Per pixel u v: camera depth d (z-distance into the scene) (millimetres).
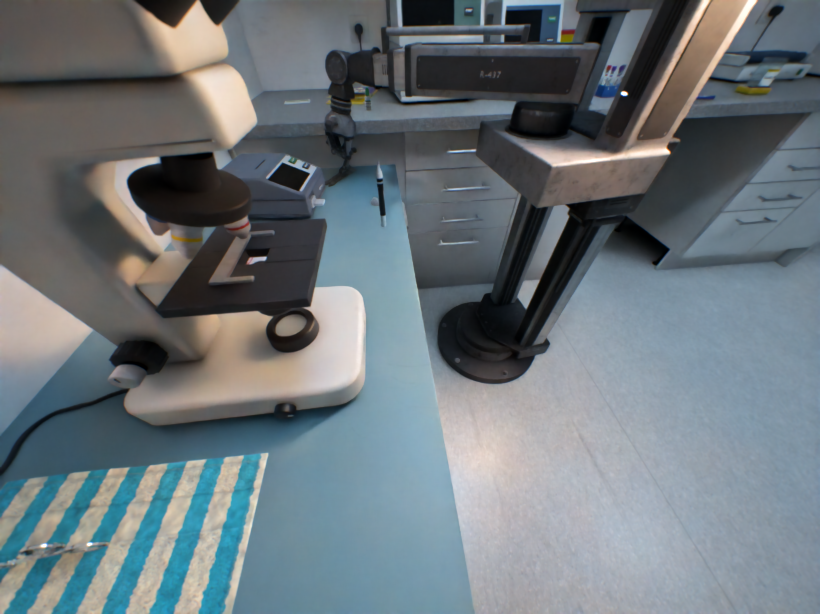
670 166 1587
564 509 904
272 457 339
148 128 175
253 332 401
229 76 197
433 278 1596
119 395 399
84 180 220
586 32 646
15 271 241
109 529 290
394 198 817
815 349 1307
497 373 1199
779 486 936
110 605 252
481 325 1266
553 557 825
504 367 1219
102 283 259
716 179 1373
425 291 1633
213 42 186
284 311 334
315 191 755
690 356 1294
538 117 610
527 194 610
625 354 1308
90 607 252
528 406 1144
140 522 294
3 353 375
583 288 1626
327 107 1047
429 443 346
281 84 1304
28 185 192
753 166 1233
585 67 549
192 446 349
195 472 325
